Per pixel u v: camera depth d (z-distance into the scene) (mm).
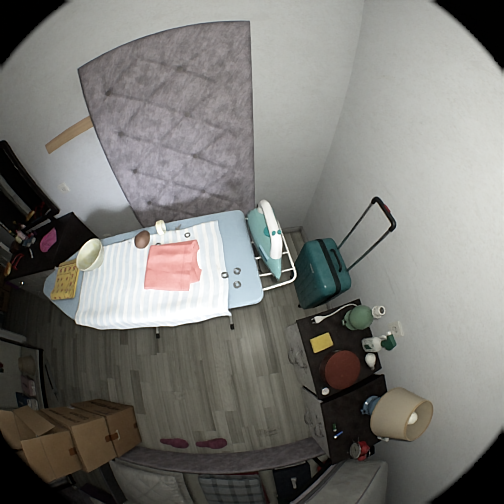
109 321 460
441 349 344
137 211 844
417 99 282
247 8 238
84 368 964
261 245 580
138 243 559
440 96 191
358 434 475
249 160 768
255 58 458
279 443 795
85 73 245
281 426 876
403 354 546
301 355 856
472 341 215
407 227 533
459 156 232
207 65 403
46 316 1139
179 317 489
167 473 506
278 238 492
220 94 508
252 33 350
